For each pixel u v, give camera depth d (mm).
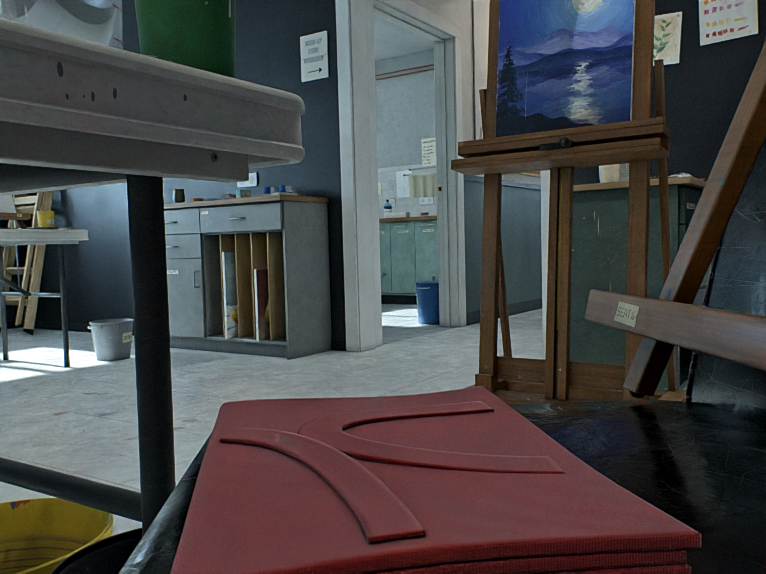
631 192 1955
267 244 3927
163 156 541
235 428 365
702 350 382
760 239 502
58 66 432
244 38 4436
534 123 2101
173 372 3576
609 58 1987
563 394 2039
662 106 1953
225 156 594
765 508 324
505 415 387
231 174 599
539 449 329
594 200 2421
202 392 3046
